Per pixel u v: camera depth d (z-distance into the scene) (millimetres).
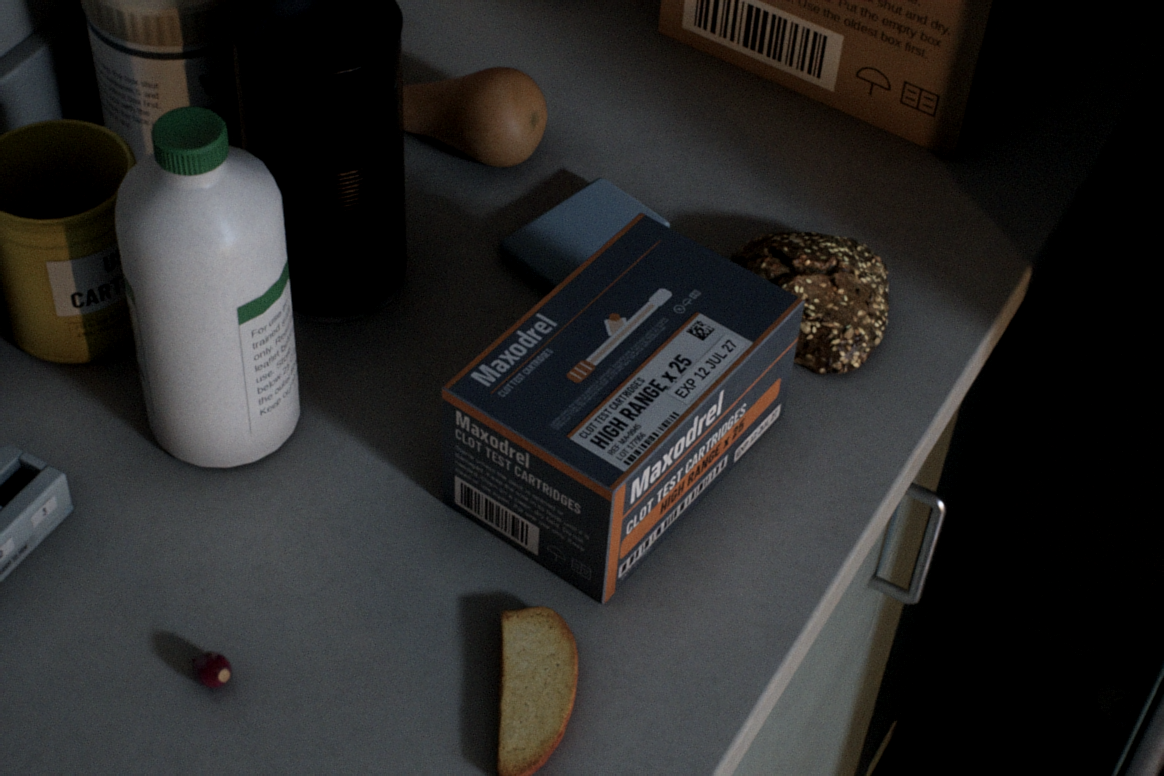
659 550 1124
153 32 1175
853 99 1395
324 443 1168
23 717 1027
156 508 1128
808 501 1155
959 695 2149
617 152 1366
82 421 1171
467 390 1067
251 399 1112
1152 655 2150
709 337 1103
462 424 1076
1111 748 2111
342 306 1228
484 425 1063
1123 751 1375
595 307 1116
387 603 1089
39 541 1103
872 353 1242
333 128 1122
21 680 1043
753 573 1116
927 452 1220
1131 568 2083
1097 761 2099
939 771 2081
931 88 1349
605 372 1081
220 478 1145
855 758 1777
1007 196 1353
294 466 1154
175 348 1074
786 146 1379
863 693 1634
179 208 1021
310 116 1114
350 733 1030
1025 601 2203
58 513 1109
